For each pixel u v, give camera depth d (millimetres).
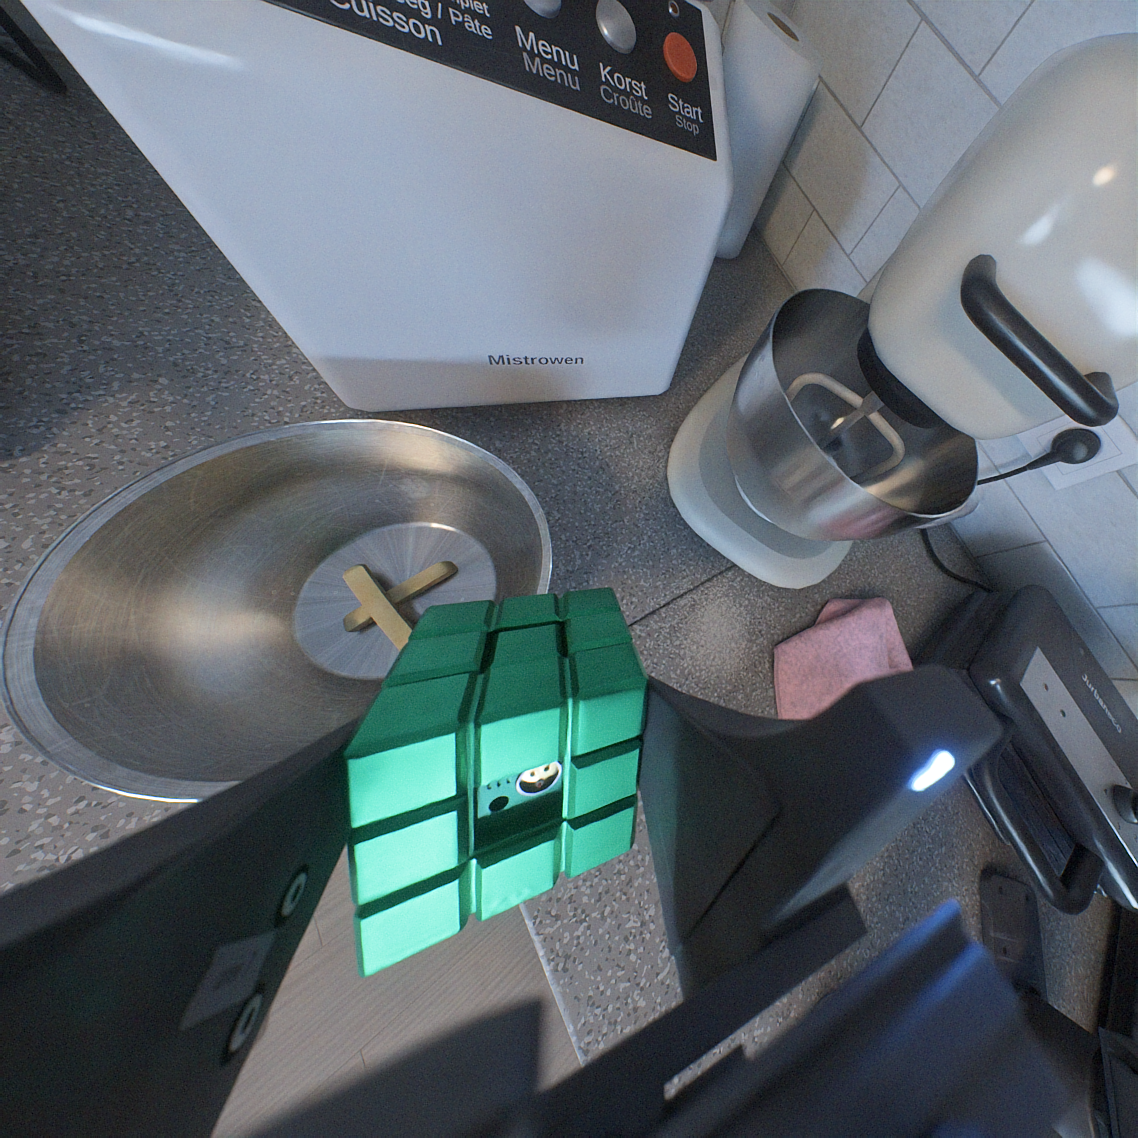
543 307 236
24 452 194
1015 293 134
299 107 130
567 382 304
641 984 219
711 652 316
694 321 475
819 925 60
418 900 84
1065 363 120
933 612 461
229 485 182
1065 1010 332
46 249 229
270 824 56
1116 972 357
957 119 389
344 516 229
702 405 383
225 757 152
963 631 403
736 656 324
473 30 145
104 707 140
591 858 106
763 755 60
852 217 508
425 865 83
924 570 485
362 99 135
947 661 366
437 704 85
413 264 186
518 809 100
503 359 258
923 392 183
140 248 250
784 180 567
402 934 84
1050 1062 264
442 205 170
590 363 295
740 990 51
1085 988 349
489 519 261
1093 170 109
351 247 170
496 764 86
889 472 357
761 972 53
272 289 173
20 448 194
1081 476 401
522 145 164
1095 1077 252
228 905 50
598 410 360
